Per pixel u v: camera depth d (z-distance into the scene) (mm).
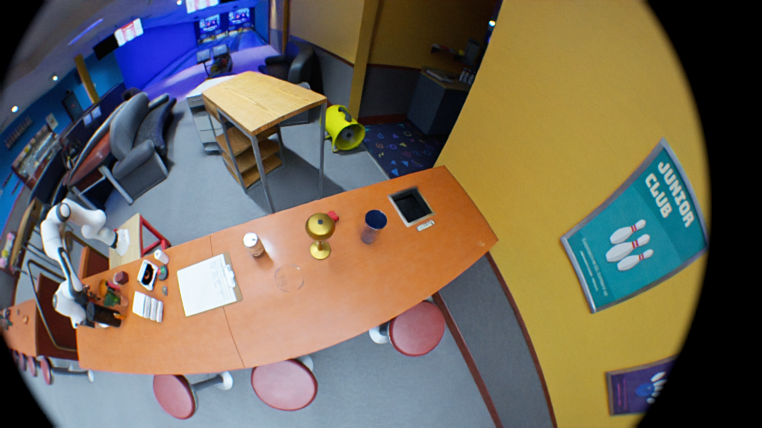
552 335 516
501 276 948
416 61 1979
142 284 549
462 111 946
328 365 1315
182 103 2987
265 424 843
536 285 688
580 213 421
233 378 1076
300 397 641
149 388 642
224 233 817
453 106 2232
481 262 1116
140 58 3835
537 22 266
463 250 895
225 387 986
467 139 995
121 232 767
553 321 533
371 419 990
